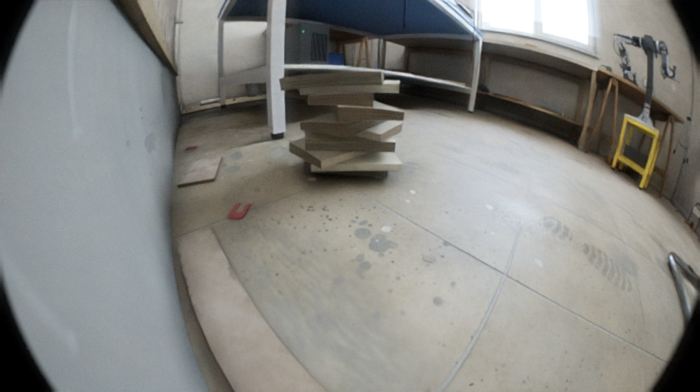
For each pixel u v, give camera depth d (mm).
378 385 113
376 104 381
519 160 617
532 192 403
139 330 56
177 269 186
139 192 145
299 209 322
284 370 114
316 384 107
